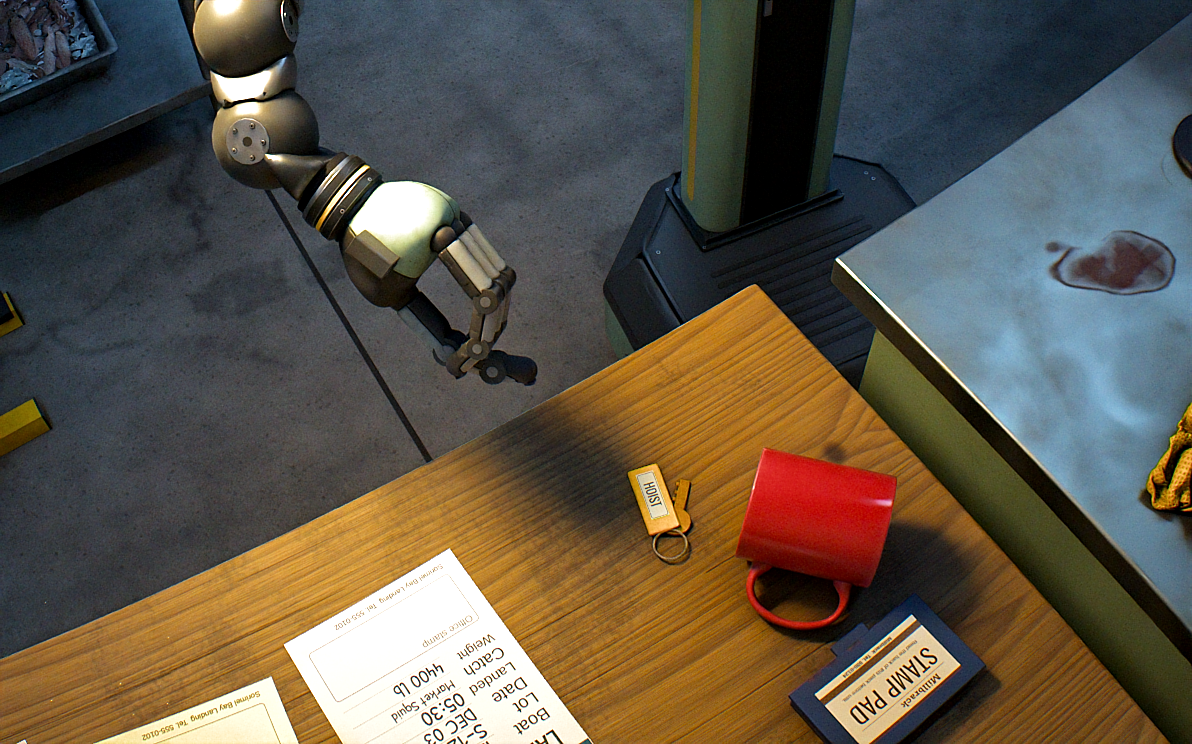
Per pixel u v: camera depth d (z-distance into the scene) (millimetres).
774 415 866
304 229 2246
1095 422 793
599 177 2228
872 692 666
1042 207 961
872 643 693
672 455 857
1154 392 796
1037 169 994
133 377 2036
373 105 2479
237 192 2347
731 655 726
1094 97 1044
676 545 799
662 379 910
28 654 801
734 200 1702
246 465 1867
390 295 802
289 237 2236
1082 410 804
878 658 684
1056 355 847
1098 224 933
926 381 901
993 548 739
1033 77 2217
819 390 874
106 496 1854
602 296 2017
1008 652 675
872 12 2446
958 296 912
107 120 2224
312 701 751
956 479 902
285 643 788
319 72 2585
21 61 2335
